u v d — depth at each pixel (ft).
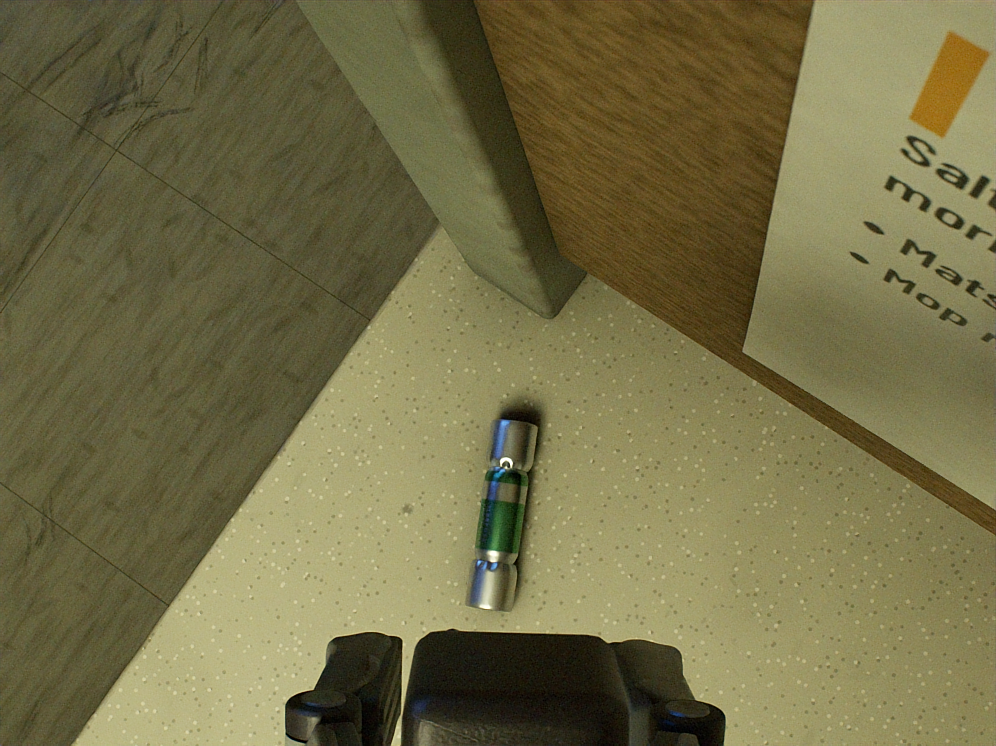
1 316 4.423
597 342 1.395
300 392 4.291
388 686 0.820
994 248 0.526
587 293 1.402
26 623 4.302
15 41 4.524
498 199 0.941
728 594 1.354
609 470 1.379
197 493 4.290
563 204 0.990
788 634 1.343
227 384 4.319
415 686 0.503
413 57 0.684
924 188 0.513
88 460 4.339
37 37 4.517
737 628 1.349
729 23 0.496
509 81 0.765
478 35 0.709
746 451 1.367
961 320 0.635
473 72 0.736
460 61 0.709
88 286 4.403
